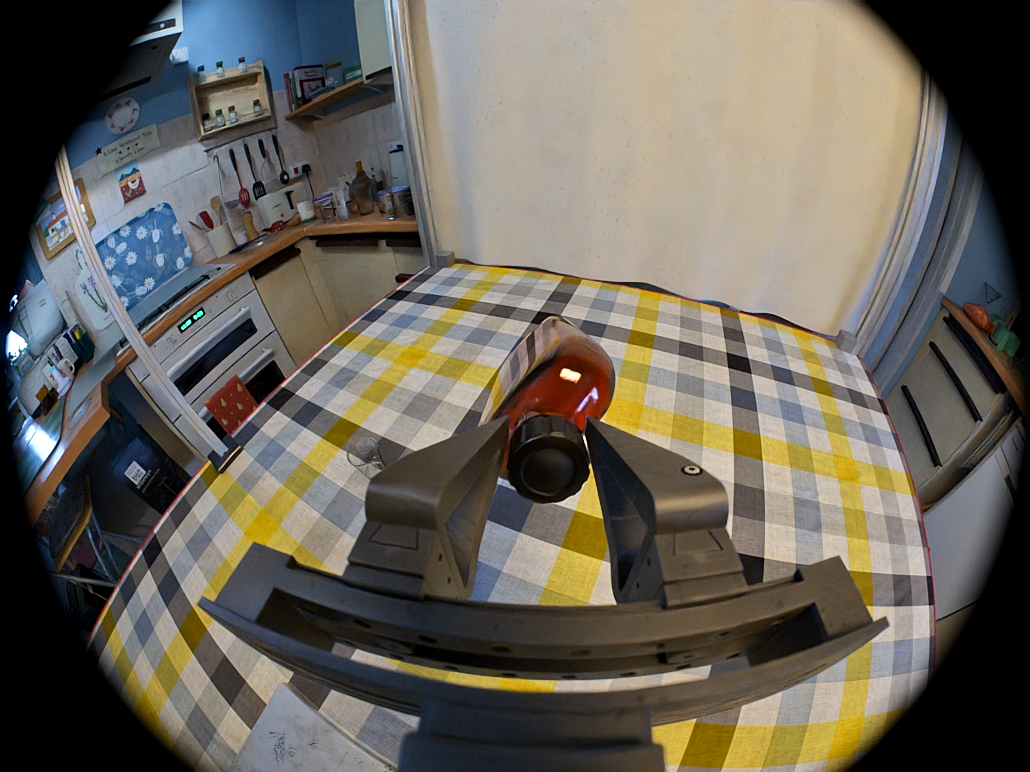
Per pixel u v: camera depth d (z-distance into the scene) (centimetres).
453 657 6.2
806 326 57.9
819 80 26.1
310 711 16.7
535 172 64.5
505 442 13.9
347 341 62.1
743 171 46.0
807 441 37.2
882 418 37.2
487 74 50.5
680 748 14.6
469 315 65.6
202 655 18.1
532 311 65.2
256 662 19.8
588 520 33.6
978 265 40.6
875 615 17.0
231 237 113.8
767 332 57.2
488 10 39.6
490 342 58.3
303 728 15.1
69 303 47.1
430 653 6.2
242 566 5.5
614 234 66.0
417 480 7.5
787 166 40.4
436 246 84.0
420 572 6.0
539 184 66.1
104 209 52.6
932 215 55.8
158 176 72.3
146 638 16.1
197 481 36.8
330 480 38.4
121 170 52.3
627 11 33.0
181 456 117.4
